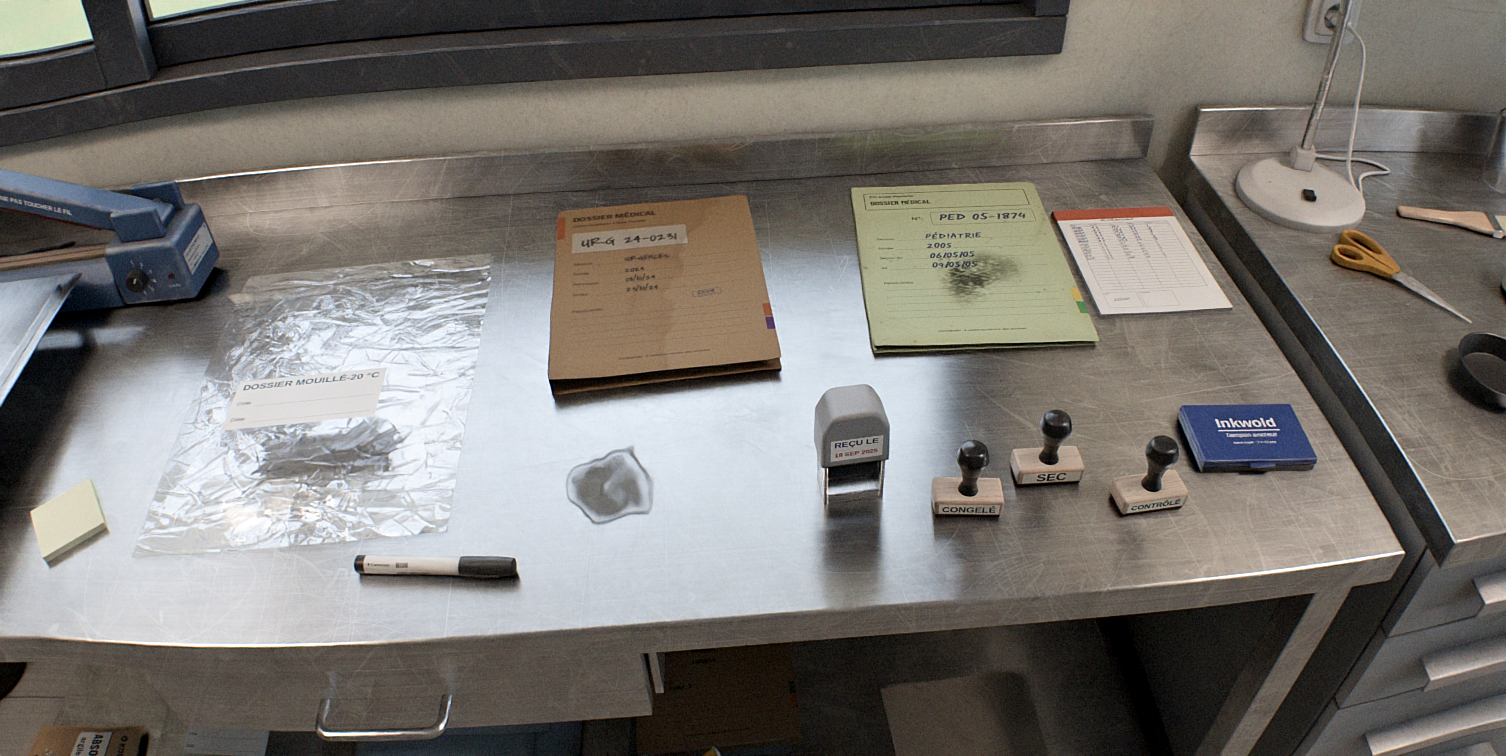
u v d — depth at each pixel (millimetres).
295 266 1173
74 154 1208
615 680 835
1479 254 1141
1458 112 1296
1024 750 1408
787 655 1498
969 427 935
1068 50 1237
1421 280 1099
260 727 859
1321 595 861
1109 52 1242
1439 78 1282
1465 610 925
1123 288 1087
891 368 1004
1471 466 870
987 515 849
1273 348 1012
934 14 1204
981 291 1084
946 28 1191
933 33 1194
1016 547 824
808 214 1234
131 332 1084
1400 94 1300
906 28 1188
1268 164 1260
